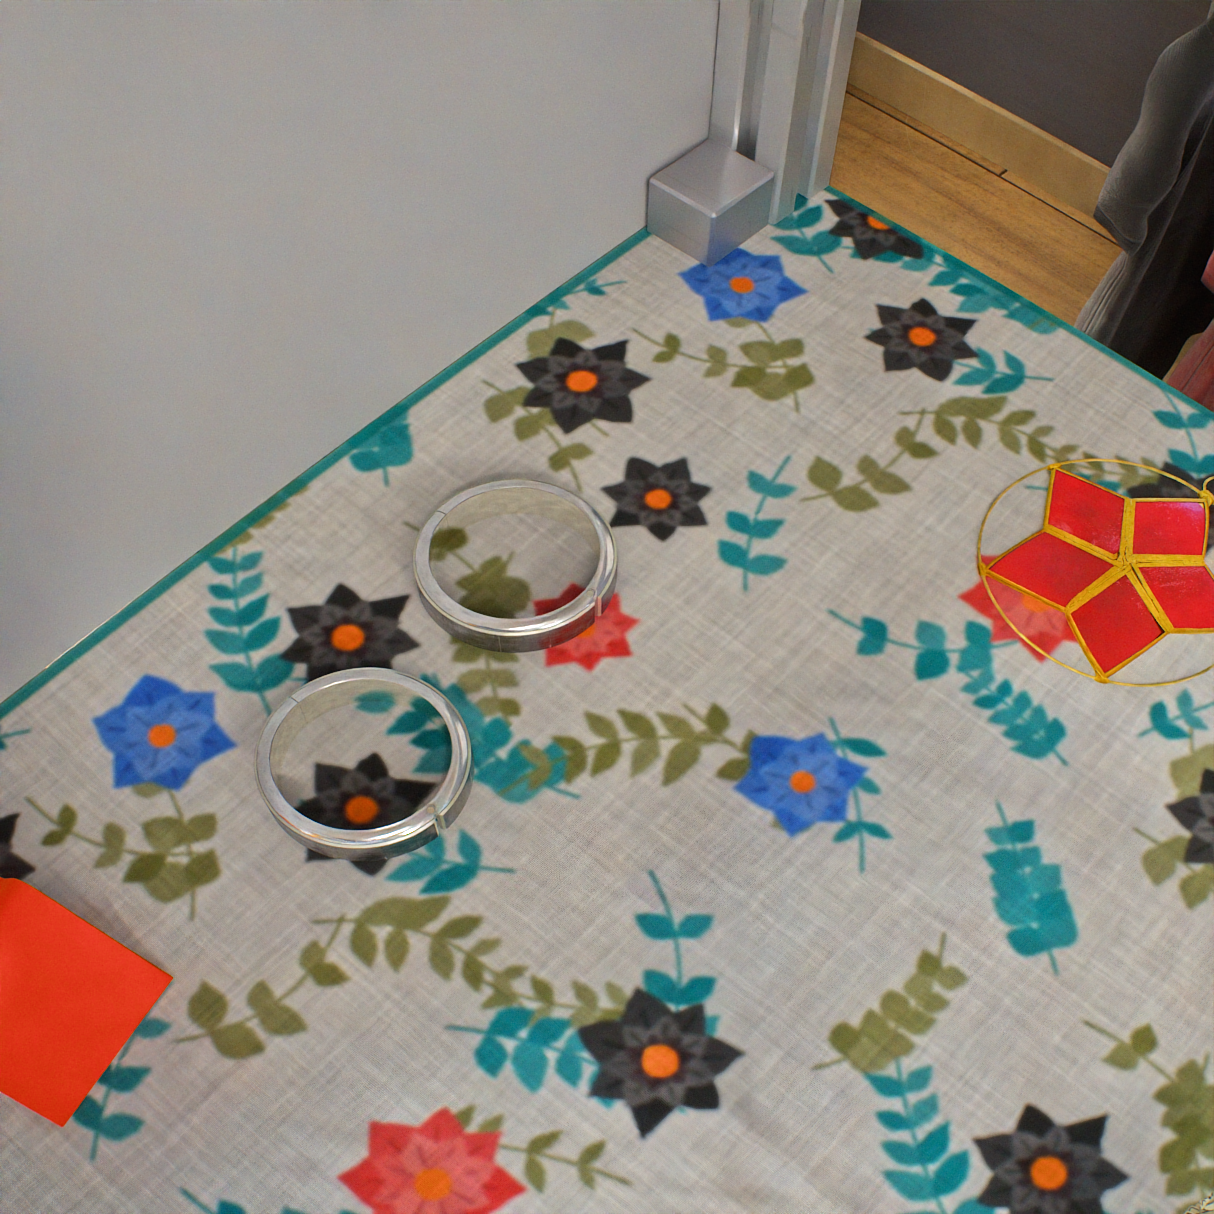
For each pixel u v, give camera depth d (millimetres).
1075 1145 473
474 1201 464
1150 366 1432
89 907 511
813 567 584
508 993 499
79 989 475
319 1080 483
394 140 502
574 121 574
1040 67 1640
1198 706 555
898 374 632
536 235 612
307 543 587
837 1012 497
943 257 667
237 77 427
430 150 521
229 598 574
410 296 575
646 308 649
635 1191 466
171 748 543
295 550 586
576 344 638
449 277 586
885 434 616
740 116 634
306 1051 488
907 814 533
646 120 612
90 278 440
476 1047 490
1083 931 511
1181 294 1312
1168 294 1273
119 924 508
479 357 634
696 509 597
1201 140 981
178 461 536
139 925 508
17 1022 460
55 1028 469
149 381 494
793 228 674
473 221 571
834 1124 477
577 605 552
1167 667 563
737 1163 471
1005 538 592
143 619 569
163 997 496
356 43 454
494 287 615
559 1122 477
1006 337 644
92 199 418
